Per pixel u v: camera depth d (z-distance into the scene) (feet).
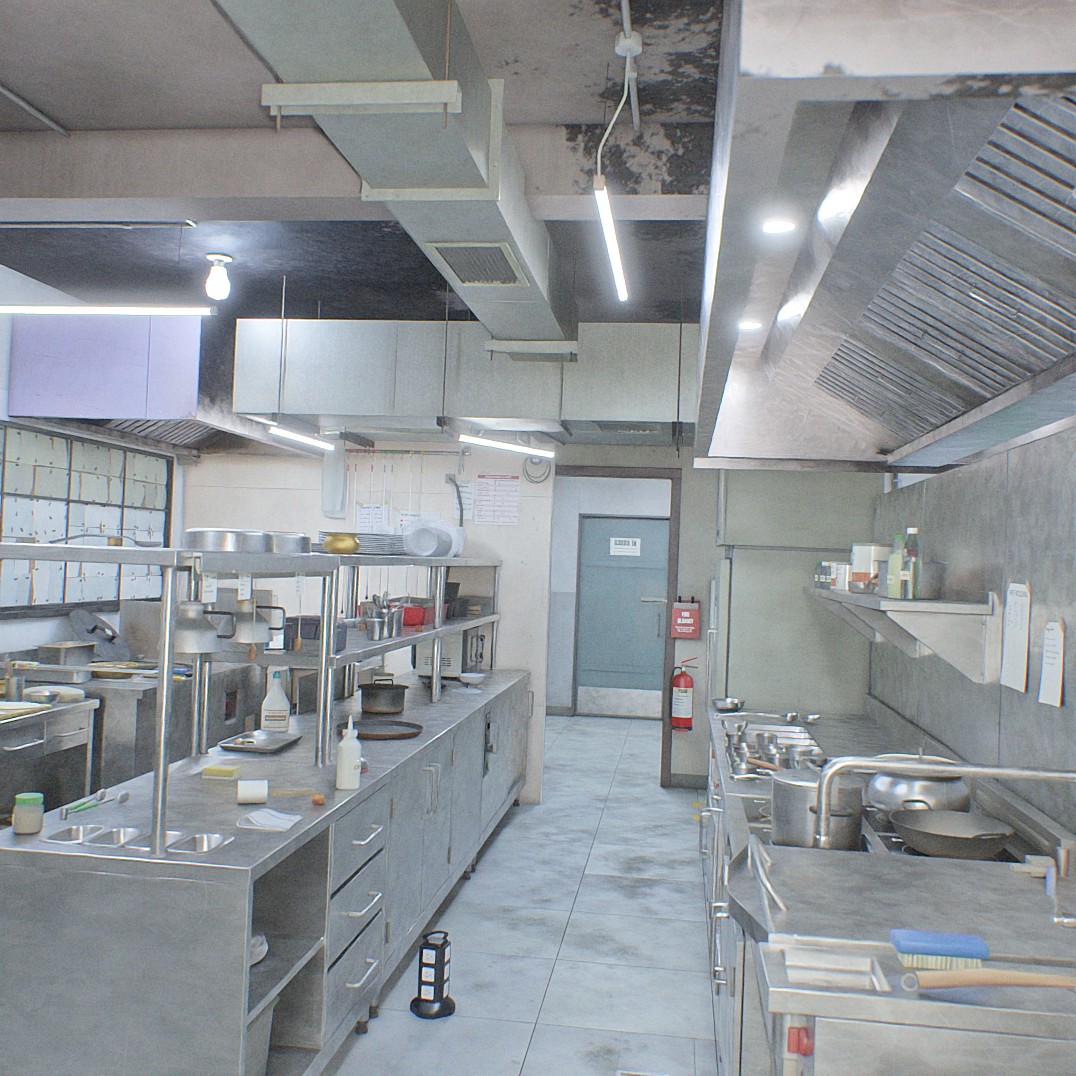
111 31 9.305
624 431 17.899
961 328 9.327
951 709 12.515
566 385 16.795
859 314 10.536
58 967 8.161
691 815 22.324
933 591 12.027
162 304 19.682
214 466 23.929
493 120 9.035
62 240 15.837
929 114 6.299
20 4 8.898
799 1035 5.945
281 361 17.323
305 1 6.071
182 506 23.955
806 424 16.165
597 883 17.346
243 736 13.258
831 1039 5.611
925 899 7.167
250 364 17.467
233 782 10.856
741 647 18.291
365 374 17.214
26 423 18.195
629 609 35.864
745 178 4.580
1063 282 7.352
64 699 15.689
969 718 11.735
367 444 21.647
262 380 17.434
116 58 9.820
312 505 23.615
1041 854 8.761
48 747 15.079
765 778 11.800
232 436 23.871
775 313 13.395
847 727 16.386
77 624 19.288
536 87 10.080
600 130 10.855
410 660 23.247
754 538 18.307
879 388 12.766
